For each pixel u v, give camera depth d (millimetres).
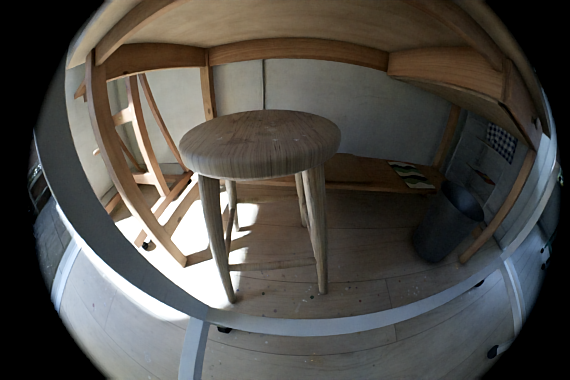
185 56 359
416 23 143
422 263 498
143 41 163
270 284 471
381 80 576
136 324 231
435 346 209
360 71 567
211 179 212
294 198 532
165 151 854
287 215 727
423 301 227
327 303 421
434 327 272
